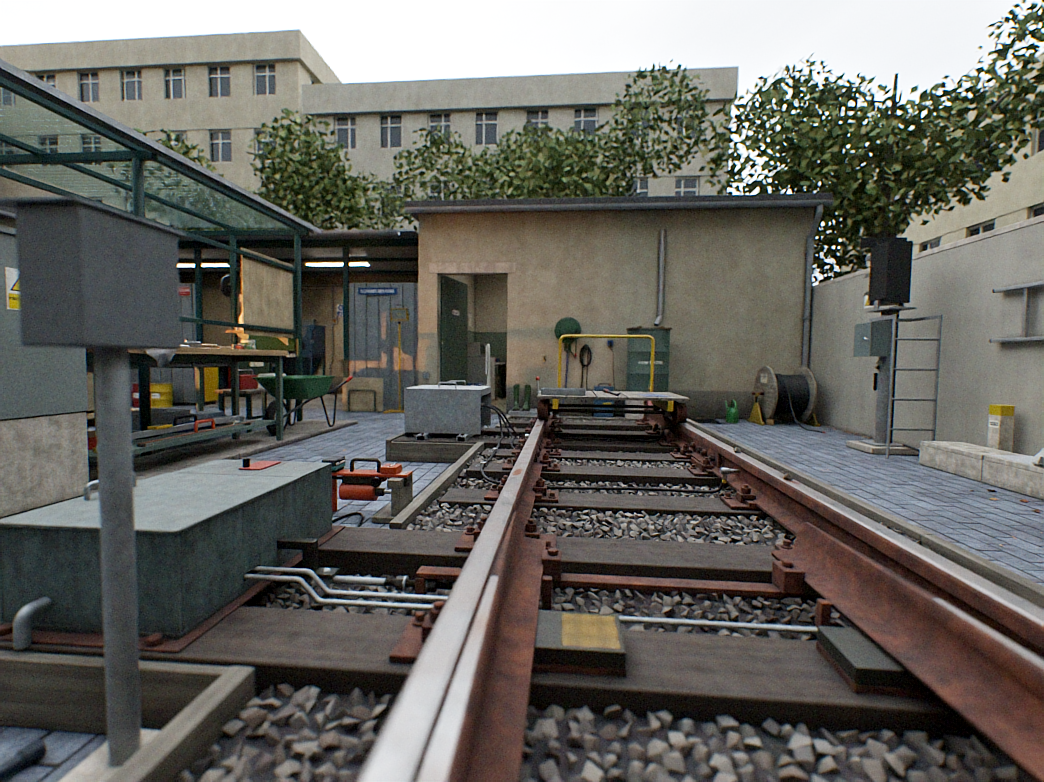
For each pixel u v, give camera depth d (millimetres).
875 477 3467
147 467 3340
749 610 1433
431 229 7245
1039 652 907
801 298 6818
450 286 7816
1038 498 2956
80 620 1110
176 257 950
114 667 880
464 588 990
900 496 2977
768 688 957
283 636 1117
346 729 901
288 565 1485
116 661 881
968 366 4105
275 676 1018
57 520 1129
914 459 4143
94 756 913
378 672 998
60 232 762
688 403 7033
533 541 1528
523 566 1337
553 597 1515
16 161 3746
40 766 958
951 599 1114
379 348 7643
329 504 1777
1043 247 3474
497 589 1000
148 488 1412
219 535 1212
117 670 882
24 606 1077
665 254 6955
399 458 3812
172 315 943
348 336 7661
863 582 1166
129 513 886
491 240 7172
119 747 890
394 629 1151
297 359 5914
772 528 1930
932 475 3552
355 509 2601
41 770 941
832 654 1027
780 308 6850
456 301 8064
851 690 954
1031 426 3541
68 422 2564
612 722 938
